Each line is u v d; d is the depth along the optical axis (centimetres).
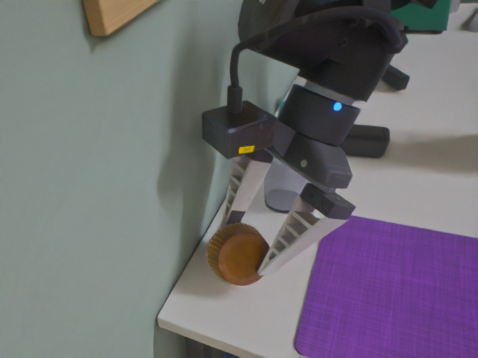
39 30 16.0
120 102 22.7
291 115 28.8
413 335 32.8
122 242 27.7
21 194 17.6
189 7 27.0
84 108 19.9
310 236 30.2
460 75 61.7
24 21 15.2
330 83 26.4
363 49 24.9
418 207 43.2
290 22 21.1
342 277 37.8
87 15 18.0
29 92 16.4
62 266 22.0
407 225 41.3
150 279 34.4
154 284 35.6
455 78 61.3
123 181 25.5
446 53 67.5
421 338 32.5
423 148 50.3
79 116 19.7
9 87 15.5
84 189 21.9
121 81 22.2
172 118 29.4
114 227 26.1
